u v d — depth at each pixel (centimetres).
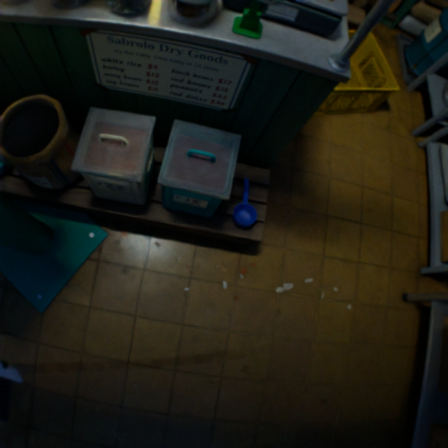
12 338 120.1
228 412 128.8
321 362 139.4
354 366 141.4
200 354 132.2
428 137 165.2
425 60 169.9
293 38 69.6
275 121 97.8
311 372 137.8
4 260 124.7
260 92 84.8
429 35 159.8
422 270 156.3
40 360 120.5
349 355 142.1
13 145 90.1
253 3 59.9
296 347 139.0
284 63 70.2
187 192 95.5
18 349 119.6
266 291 141.9
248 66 74.9
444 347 125.2
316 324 142.5
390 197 162.7
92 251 132.2
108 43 71.6
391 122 173.8
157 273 136.1
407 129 175.2
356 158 163.6
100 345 126.3
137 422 122.0
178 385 128.1
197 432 124.9
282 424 130.9
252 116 97.4
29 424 113.5
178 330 132.8
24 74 85.8
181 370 129.6
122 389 124.0
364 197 159.7
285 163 155.8
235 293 139.6
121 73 83.8
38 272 126.5
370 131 169.2
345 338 143.4
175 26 65.0
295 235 149.3
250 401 131.1
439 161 162.7
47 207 132.4
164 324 132.4
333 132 164.5
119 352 127.0
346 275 149.6
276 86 80.9
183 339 132.3
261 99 87.9
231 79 81.1
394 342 147.0
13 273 124.4
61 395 119.0
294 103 86.8
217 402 129.0
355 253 152.6
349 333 144.2
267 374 134.7
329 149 161.8
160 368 128.4
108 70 82.8
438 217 154.5
